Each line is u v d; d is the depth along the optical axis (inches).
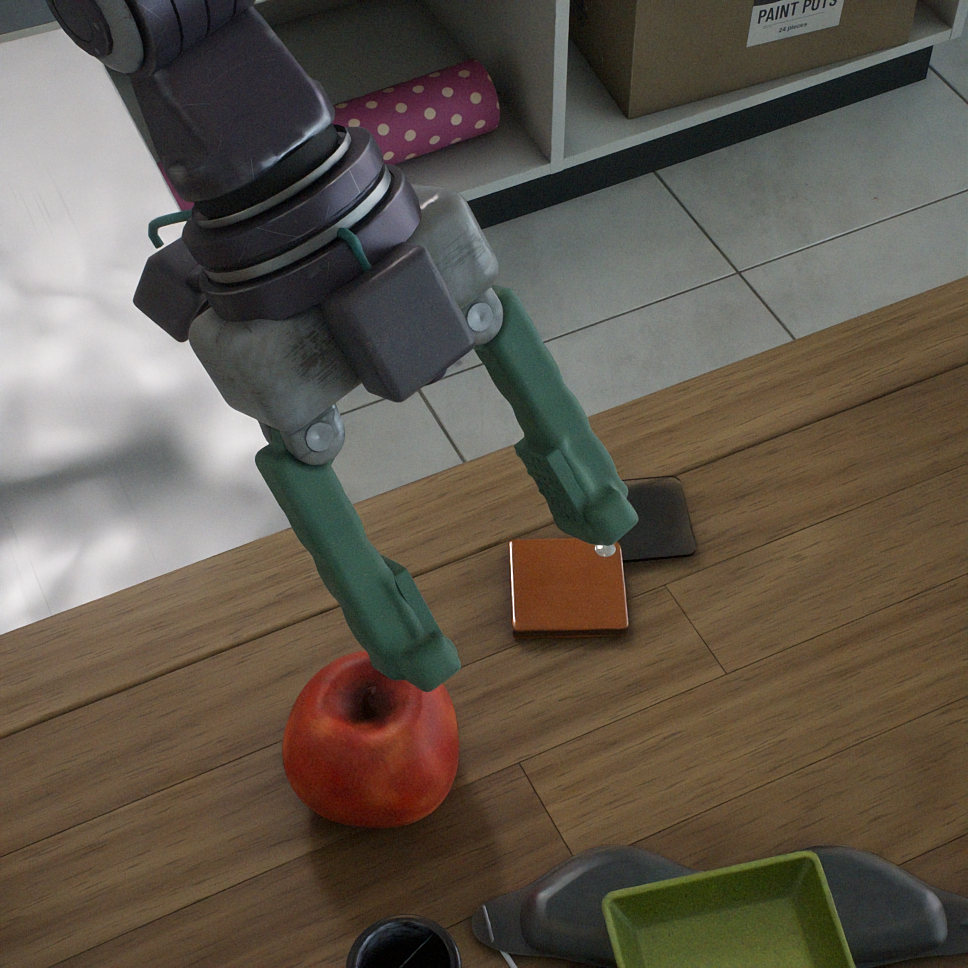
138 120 91.96
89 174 46.71
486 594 33.08
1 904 29.27
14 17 37.83
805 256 91.49
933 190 94.54
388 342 20.57
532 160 89.87
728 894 28.25
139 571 38.53
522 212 93.40
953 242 92.02
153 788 30.57
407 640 23.09
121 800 30.43
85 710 31.57
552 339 88.00
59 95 48.74
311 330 20.99
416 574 33.42
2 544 39.03
